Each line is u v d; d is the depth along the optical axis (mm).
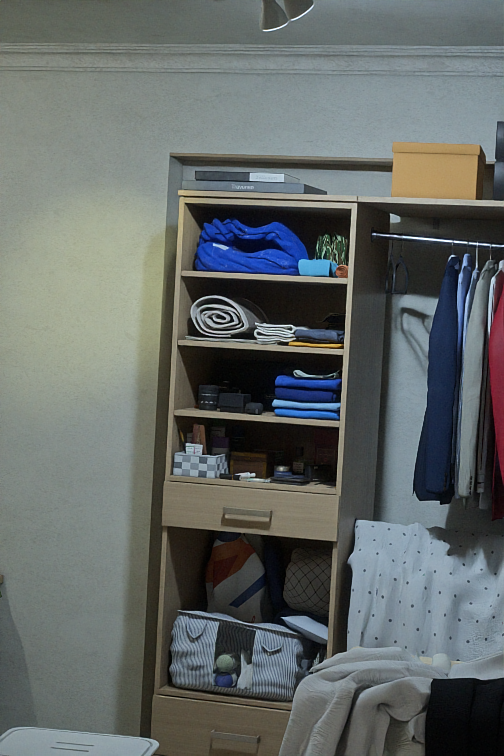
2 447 6457
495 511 5483
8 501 6456
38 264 6394
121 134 6285
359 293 5587
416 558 5559
